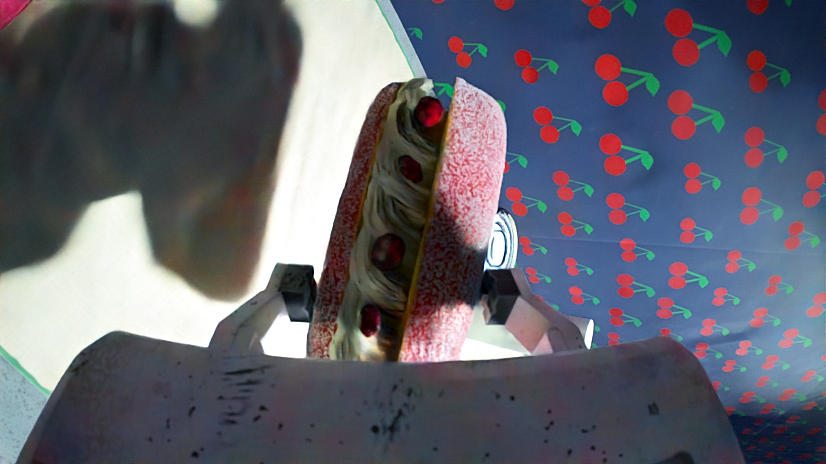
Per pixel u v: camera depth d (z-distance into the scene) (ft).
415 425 0.193
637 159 0.690
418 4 0.755
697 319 0.835
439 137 0.390
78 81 0.309
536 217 1.054
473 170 0.359
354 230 0.374
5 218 0.242
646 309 0.980
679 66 0.474
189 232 0.484
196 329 0.493
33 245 0.281
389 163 0.362
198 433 0.166
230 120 0.522
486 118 0.374
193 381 0.198
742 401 0.845
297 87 0.617
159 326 0.443
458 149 0.354
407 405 0.206
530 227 1.103
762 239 0.527
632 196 0.766
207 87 0.481
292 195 0.632
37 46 0.238
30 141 0.264
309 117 0.646
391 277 0.352
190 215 0.484
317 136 0.665
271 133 0.586
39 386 0.267
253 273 0.577
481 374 0.230
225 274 0.536
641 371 0.223
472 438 0.186
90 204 0.354
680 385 0.205
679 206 0.679
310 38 0.623
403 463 0.170
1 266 0.237
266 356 0.232
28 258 0.274
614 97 0.629
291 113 0.614
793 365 0.574
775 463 0.833
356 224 0.374
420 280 0.343
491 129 0.376
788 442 0.707
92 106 0.336
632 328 1.087
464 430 0.191
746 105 0.405
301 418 0.190
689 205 0.655
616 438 0.176
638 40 0.501
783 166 0.399
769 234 0.503
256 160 0.569
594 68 0.614
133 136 0.397
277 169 0.603
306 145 0.647
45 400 0.272
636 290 0.961
